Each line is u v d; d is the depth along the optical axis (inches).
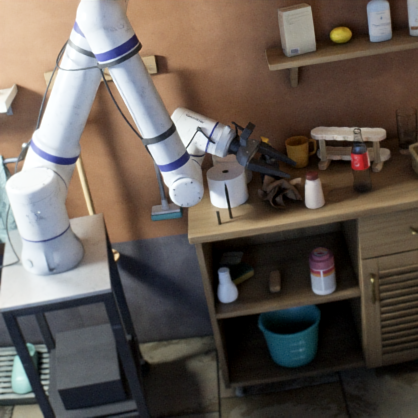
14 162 100.05
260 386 101.60
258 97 101.93
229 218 91.24
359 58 100.62
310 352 99.34
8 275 86.97
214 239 88.81
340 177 96.38
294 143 102.23
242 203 94.12
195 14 98.02
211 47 99.50
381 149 98.79
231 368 101.43
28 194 83.49
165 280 110.99
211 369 106.69
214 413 97.53
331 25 99.04
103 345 96.64
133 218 107.34
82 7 80.21
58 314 112.75
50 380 96.85
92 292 82.11
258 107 102.39
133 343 103.06
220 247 108.60
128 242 108.64
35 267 86.12
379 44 94.63
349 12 98.55
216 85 101.20
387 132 104.24
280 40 99.48
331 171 98.29
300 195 92.13
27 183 85.13
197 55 99.79
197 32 98.80
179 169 86.31
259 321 100.48
